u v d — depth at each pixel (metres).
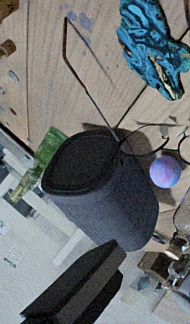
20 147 0.644
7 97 0.472
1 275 2.258
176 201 0.370
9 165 0.813
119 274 0.080
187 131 0.238
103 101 0.290
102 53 0.226
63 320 0.055
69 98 0.331
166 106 0.231
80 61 0.255
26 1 0.219
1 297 2.190
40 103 0.399
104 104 0.293
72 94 0.319
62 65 0.280
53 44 0.257
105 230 0.317
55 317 0.055
